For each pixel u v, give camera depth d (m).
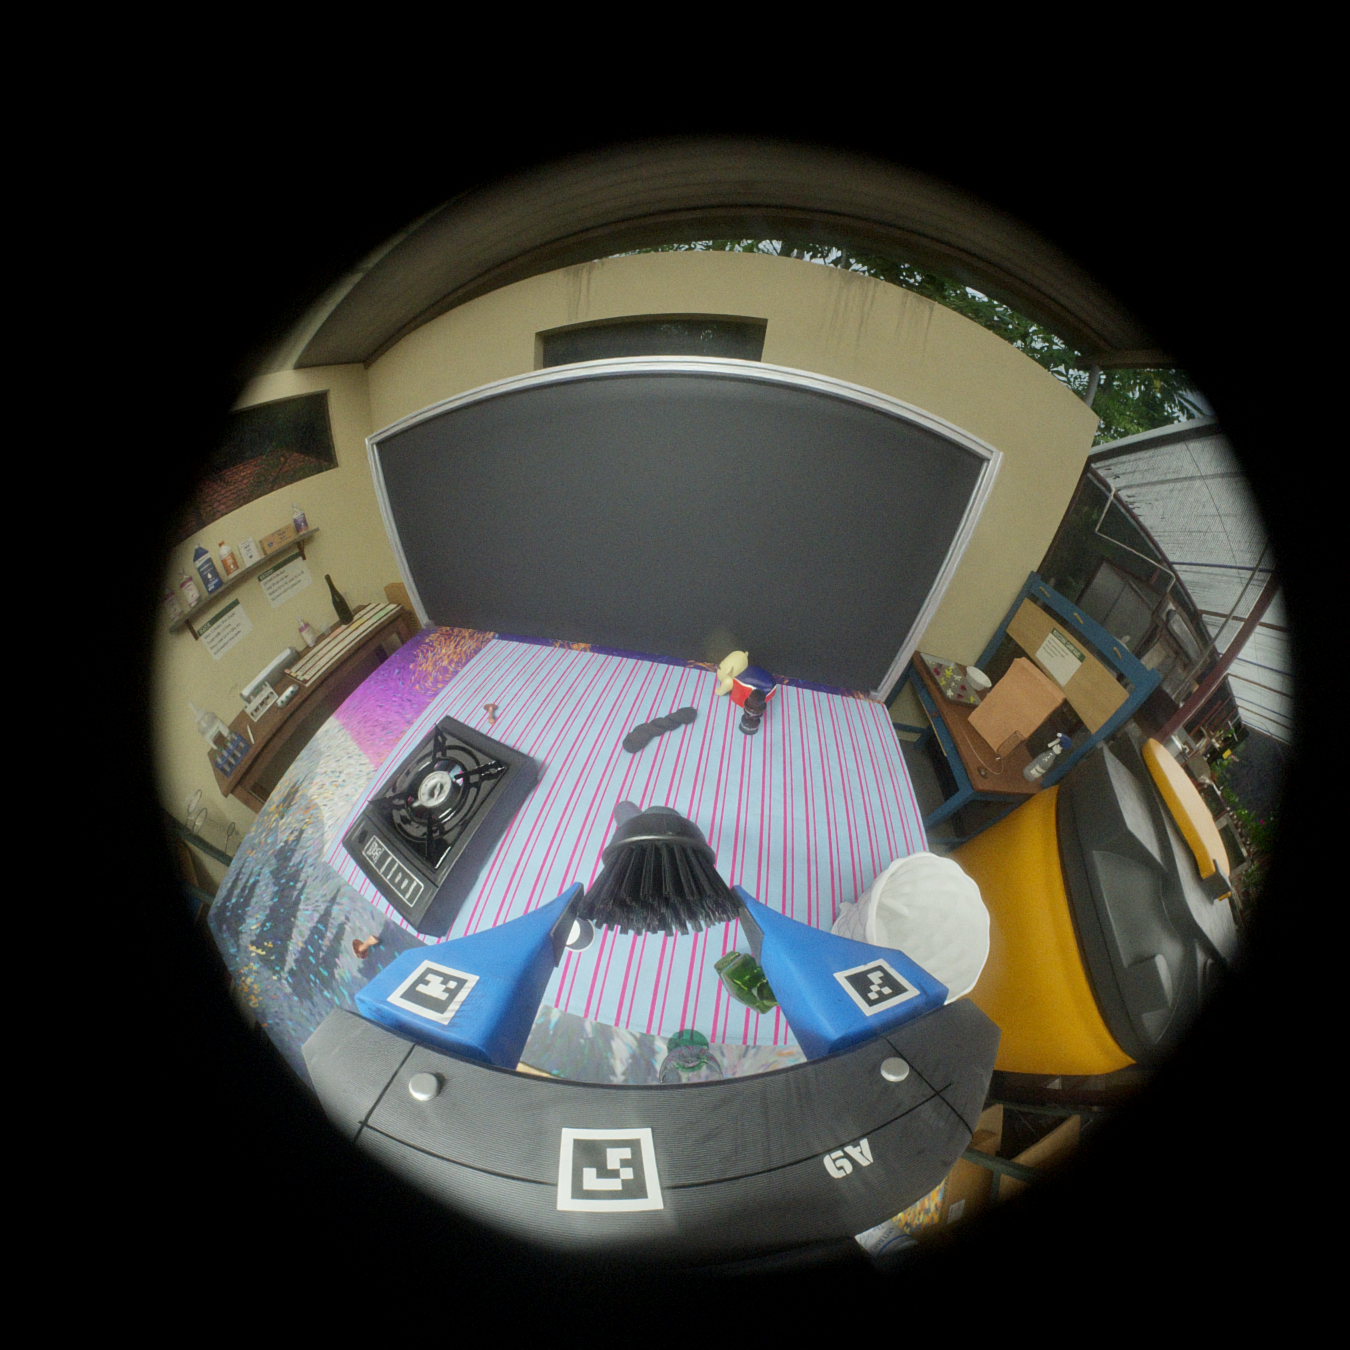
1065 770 0.770
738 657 0.743
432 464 0.477
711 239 0.393
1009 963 0.382
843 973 0.063
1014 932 0.413
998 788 0.851
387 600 1.323
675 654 0.885
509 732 0.617
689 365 0.361
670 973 0.351
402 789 0.383
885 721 0.812
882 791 0.638
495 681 0.724
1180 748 1.054
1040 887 0.414
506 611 0.825
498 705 0.667
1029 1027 0.251
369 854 0.281
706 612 0.778
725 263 0.418
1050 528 0.854
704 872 0.117
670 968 0.357
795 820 0.569
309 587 0.716
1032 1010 0.266
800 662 0.852
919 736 1.976
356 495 0.814
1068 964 0.252
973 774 0.890
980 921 0.254
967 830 1.382
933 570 0.602
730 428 0.466
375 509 0.990
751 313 0.575
